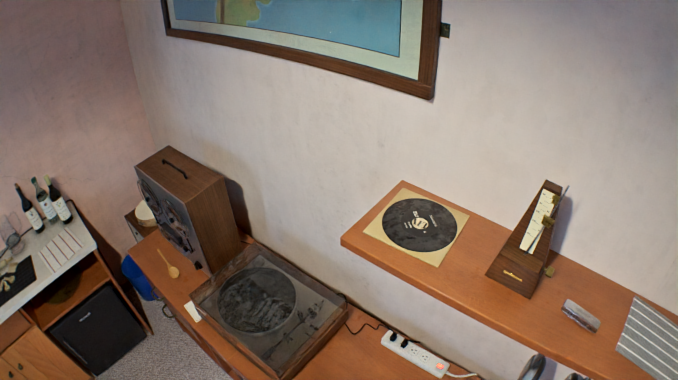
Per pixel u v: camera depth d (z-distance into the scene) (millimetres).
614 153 561
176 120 1739
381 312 1411
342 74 922
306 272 1640
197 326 1318
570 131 611
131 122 1955
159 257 1588
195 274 1517
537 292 680
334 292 1571
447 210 872
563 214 707
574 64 539
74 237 1537
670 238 527
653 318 568
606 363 523
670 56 389
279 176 1367
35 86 1358
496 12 588
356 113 964
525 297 673
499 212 826
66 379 1542
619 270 654
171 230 1459
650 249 574
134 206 2195
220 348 1249
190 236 1357
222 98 1349
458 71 714
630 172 551
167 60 1496
